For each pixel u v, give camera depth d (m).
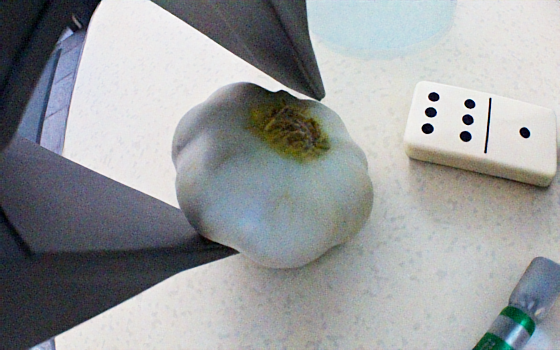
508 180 0.100
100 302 0.062
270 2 0.066
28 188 0.063
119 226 0.073
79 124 0.168
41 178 0.071
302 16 0.078
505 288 0.087
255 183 0.082
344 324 0.097
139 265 0.069
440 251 0.098
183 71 0.160
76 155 0.158
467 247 0.096
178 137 0.092
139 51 0.179
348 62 0.137
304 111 0.098
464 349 0.083
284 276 0.108
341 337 0.096
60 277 0.051
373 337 0.093
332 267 0.106
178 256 0.080
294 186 0.082
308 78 0.095
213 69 0.155
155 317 0.113
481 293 0.089
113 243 0.064
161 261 0.075
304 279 0.106
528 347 0.076
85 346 0.114
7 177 0.060
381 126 0.121
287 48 0.081
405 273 0.099
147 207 0.094
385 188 0.111
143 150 0.146
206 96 0.149
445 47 0.128
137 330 0.112
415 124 0.109
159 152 0.143
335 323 0.098
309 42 0.086
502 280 0.088
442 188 0.106
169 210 0.101
